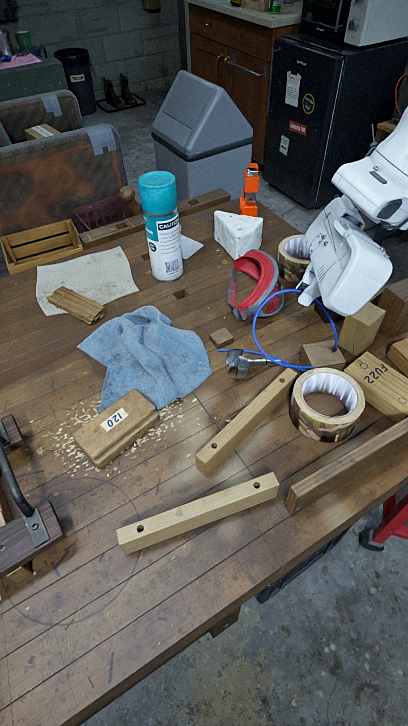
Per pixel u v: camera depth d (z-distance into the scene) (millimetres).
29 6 3334
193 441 595
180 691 1097
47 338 736
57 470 570
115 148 2136
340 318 746
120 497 543
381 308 702
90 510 533
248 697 1086
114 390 654
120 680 419
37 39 3498
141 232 951
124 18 3722
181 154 1813
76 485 556
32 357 707
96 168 2149
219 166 1909
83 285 829
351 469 512
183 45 4051
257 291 713
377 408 619
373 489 543
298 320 752
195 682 1109
